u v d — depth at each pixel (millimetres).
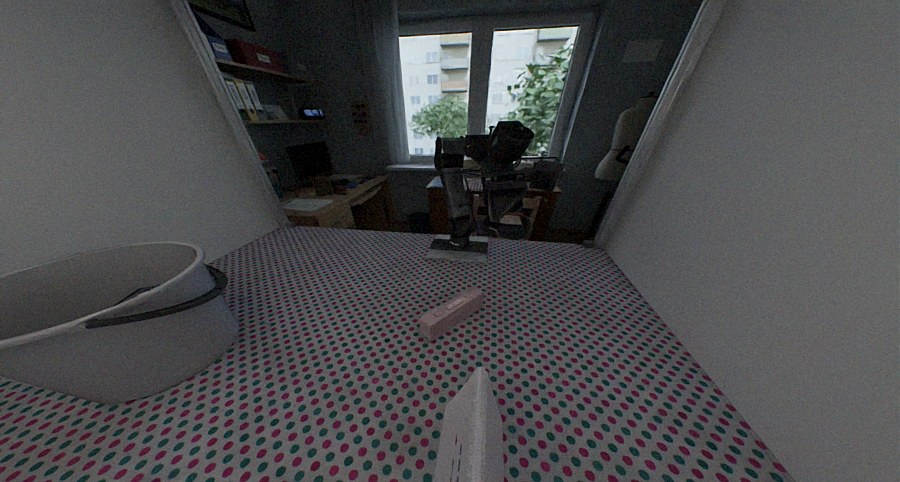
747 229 399
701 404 394
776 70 383
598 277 710
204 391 421
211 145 771
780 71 378
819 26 337
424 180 2559
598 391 415
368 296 643
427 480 314
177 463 332
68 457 339
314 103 2260
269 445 350
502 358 473
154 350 375
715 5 491
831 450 283
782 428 328
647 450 341
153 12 612
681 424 369
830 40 324
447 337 520
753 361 370
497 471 276
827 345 295
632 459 332
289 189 2033
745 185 410
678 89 573
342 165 2596
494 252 849
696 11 1570
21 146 460
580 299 625
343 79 2105
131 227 616
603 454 337
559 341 508
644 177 679
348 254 845
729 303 415
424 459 334
